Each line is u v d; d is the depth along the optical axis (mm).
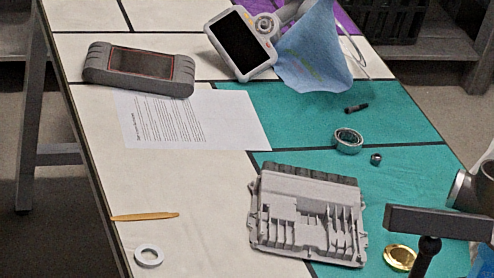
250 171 1882
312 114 2093
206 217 1744
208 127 1971
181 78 2025
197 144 1916
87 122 1898
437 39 3796
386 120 2137
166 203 1752
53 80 3325
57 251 2660
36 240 2676
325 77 2217
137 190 1764
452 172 2028
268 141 1977
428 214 1060
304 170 1852
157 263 1609
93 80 1999
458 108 3759
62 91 2068
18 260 2597
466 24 4394
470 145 3559
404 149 2059
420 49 3695
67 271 2606
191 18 2322
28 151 2611
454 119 3684
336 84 2209
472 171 2148
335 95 2176
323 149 1995
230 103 2059
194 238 1692
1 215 2725
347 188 1833
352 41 2165
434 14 3977
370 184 1931
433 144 2100
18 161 2642
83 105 1941
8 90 3222
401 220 1056
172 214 1727
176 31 2257
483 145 3579
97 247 2708
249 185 1833
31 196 2709
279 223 1736
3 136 3017
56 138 3068
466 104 3798
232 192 1818
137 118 1944
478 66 3785
